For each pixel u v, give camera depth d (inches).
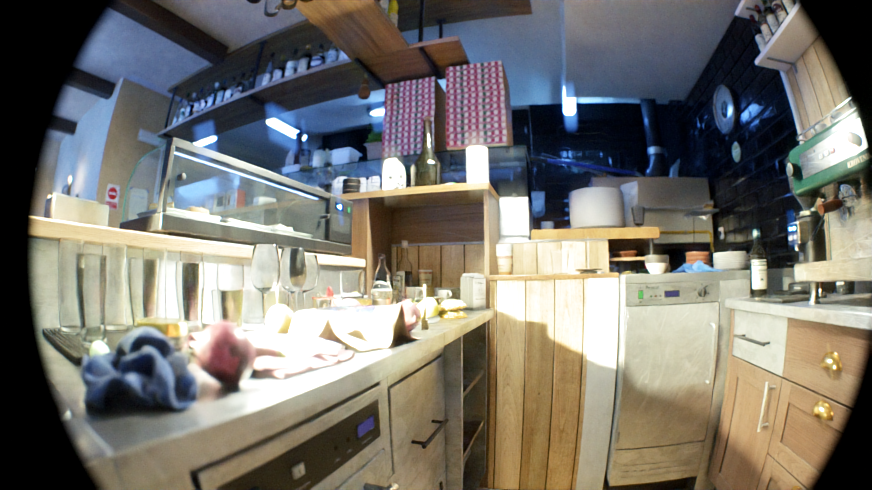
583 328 60.49
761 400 35.17
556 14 85.26
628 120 162.85
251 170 41.40
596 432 58.35
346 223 64.22
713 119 88.28
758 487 29.22
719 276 50.16
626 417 52.72
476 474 60.42
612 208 73.28
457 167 95.02
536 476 60.31
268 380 15.71
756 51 54.44
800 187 29.05
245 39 86.90
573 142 169.40
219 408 11.05
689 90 101.99
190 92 106.60
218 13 71.37
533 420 61.38
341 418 22.01
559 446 59.80
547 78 122.44
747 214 74.43
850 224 23.86
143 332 12.06
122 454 5.91
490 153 83.02
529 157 88.21
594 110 167.40
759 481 29.51
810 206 40.18
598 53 90.50
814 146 24.79
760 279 43.63
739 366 43.31
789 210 54.03
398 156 84.98
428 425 39.20
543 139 173.08
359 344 24.91
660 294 52.85
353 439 23.02
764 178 63.68
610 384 58.49
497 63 78.51
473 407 63.10
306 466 17.69
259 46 89.92
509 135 82.92
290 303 49.53
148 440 7.08
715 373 49.29
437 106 87.46
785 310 30.50
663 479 49.67
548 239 75.53
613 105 164.94
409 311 34.00
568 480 58.74
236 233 39.02
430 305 46.65
